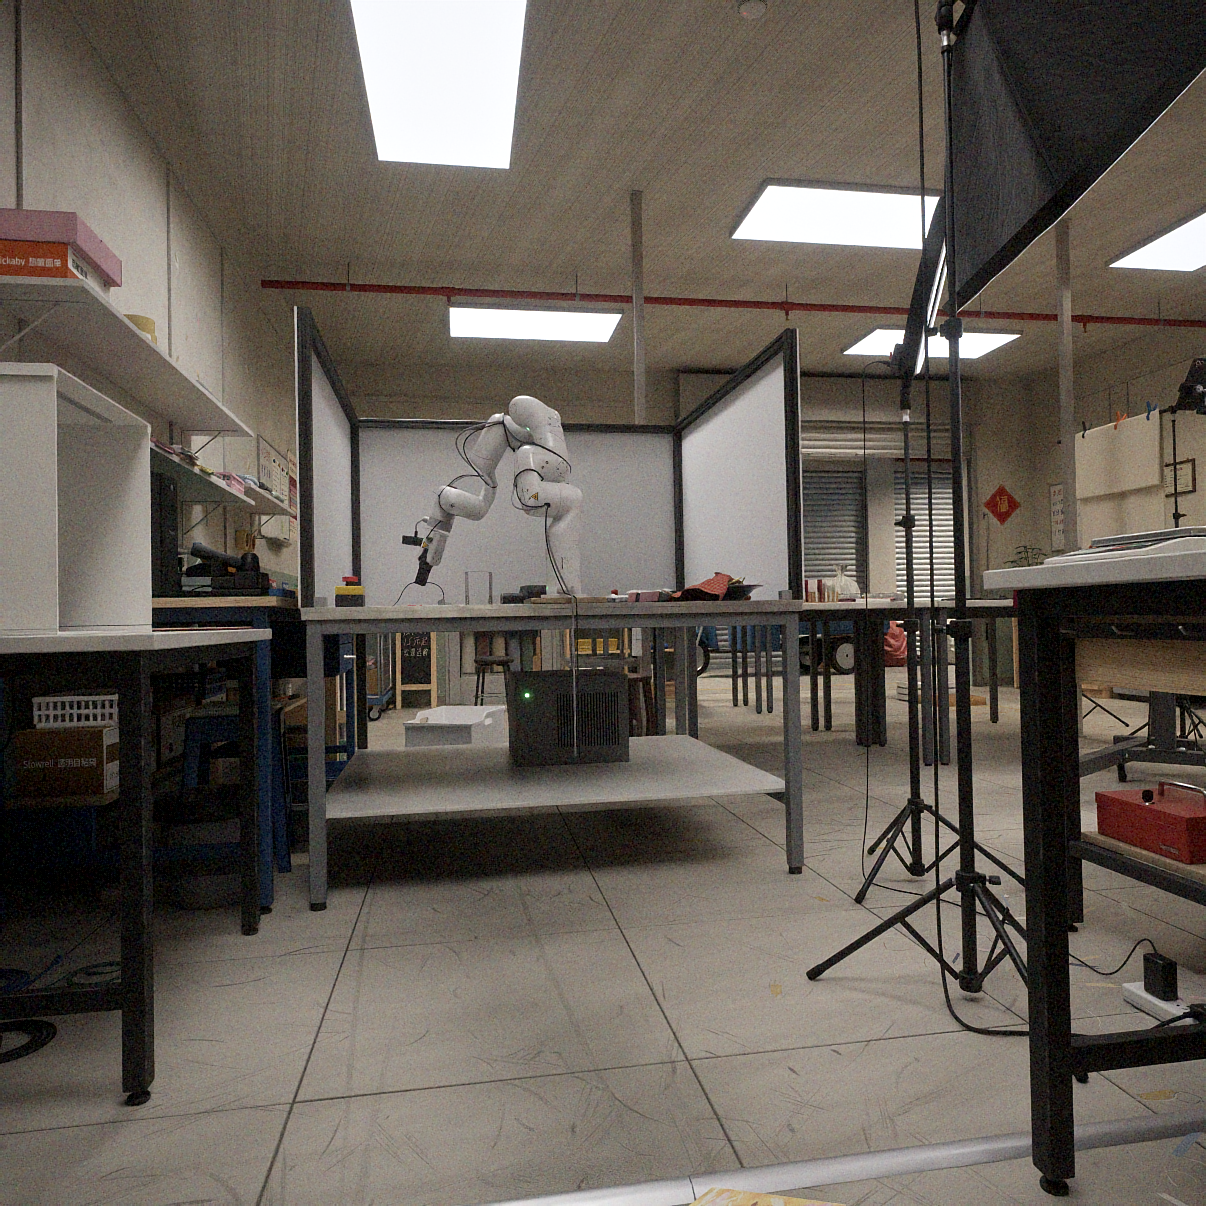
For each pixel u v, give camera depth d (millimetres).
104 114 2884
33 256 2103
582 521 3515
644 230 4908
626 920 2038
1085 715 5266
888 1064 1362
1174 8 1411
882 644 4612
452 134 3841
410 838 2848
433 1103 1277
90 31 2734
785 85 3590
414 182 4322
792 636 2379
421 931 1988
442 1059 1405
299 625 3399
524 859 2569
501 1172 1114
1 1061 1417
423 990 1669
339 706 5261
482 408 7477
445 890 2288
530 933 1962
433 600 3402
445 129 3801
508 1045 1447
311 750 2145
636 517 3557
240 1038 1490
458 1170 1120
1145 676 1716
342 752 3807
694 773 2648
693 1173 1104
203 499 3578
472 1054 1419
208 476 3098
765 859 2520
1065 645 1910
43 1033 1523
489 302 5971
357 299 5869
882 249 5227
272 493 4517
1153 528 4695
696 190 4459
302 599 2139
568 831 2897
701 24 3210
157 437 3340
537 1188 1081
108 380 2880
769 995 1617
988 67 1543
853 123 3878
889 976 1692
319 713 2150
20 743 2116
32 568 1285
